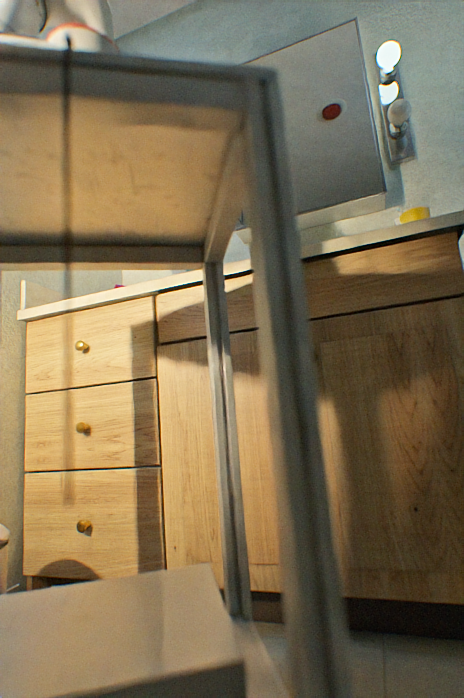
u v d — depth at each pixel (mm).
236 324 962
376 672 714
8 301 1174
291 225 384
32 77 366
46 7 763
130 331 1068
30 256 719
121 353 1068
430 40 1434
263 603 930
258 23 1709
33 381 1162
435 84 1405
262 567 857
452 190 1333
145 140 487
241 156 474
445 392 779
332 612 320
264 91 418
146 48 1918
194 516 924
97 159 513
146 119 404
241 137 430
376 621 843
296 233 383
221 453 712
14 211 615
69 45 375
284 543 347
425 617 814
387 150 1431
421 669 711
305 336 364
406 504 775
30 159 503
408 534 766
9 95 363
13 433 1128
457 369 781
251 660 535
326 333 882
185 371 988
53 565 1045
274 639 848
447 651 756
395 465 792
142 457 999
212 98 398
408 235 901
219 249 725
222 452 712
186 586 551
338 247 877
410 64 1448
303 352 360
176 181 574
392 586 766
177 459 964
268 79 414
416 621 818
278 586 839
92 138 476
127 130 468
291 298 369
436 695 645
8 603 545
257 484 883
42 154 496
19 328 1198
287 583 342
